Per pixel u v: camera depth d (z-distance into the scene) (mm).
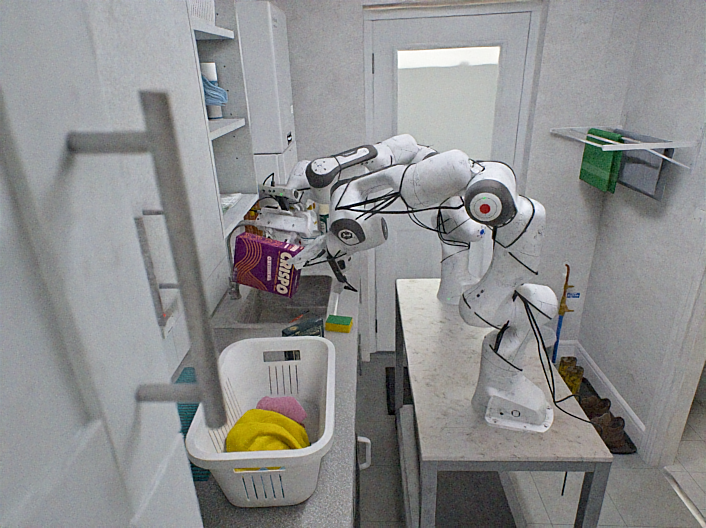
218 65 1315
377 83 2514
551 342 2770
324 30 2332
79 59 199
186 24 916
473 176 1093
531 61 2445
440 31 2405
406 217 2808
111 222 220
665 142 1929
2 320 163
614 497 2099
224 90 1255
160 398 239
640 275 2287
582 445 1218
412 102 2554
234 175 1439
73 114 194
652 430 2202
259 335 1756
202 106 991
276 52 1935
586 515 1264
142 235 634
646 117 2223
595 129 2326
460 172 1063
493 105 2546
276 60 1931
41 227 175
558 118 2457
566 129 2415
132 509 236
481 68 2475
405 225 2828
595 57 2338
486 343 1274
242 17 1834
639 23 2275
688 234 1947
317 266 2353
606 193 2594
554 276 2818
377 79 2506
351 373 1515
